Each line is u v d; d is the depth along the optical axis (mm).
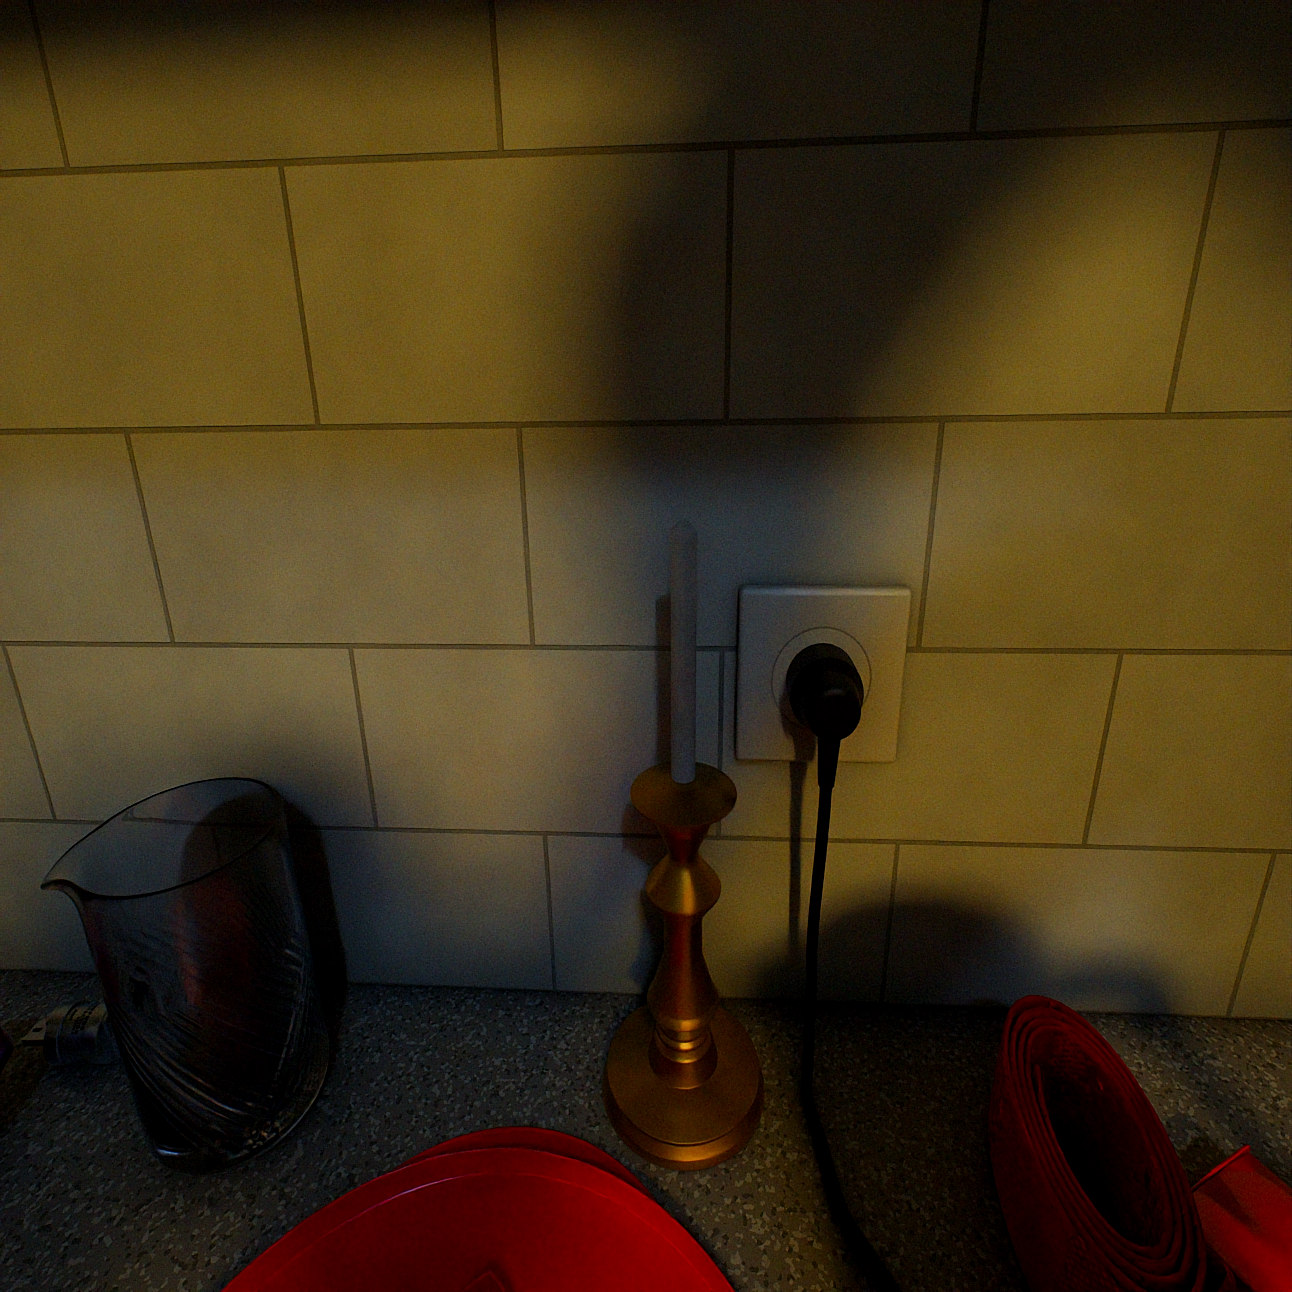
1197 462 327
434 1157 337
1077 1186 285
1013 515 339
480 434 344
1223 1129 359
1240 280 304
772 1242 318
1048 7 280
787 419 332
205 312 335
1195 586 343
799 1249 315
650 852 407
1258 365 313
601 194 310
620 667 375
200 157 316
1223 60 282
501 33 295
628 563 358
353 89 304
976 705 368
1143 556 341
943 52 287
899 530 344
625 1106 361
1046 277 308
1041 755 374
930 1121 365
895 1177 341
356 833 416
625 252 316
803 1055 383
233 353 340
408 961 441
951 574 349
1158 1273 261
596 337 327
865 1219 325
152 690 397
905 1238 318
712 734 383
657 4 288
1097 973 412
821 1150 347
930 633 358
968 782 381
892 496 340
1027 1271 300
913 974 420
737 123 299
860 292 315
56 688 400
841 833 395
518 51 296
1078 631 353
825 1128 363
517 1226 323
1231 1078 383
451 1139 358
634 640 370
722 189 306
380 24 296
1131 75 285
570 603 366
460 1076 393
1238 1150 325
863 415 330
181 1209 335
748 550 352
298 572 370
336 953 443
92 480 363
